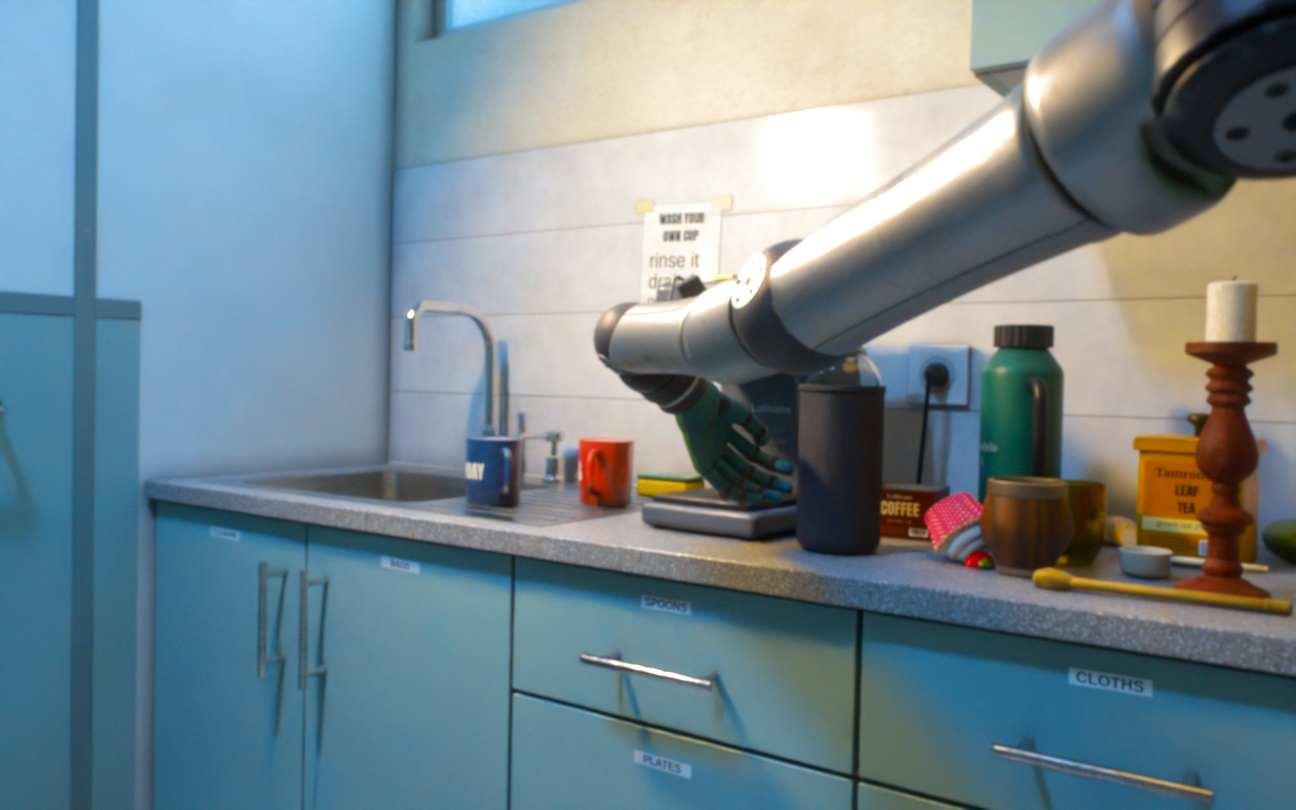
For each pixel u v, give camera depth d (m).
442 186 2.063
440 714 1.364
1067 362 1.382
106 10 1.675
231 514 1.633
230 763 1.638
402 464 2.127
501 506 1.480
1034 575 0.972
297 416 1.987
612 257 1.819
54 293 1.625
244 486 1.666
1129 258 1.337
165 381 1.774
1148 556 1.022
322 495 1.567
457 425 2.043
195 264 1.811
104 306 1.685
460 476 1.909
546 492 1.672
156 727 1.762
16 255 1.579
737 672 1.103
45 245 1.612
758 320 0.710
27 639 1.608
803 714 1.058
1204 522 0.941
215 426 1.851
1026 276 1.412
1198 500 1.096
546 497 1.589
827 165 1.581
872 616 1.014
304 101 1.977
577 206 1.864
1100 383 1.358
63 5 1.622
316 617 1.512
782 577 1.051
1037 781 0.925
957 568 1.067
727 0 1.689
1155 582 1.014
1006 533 1.012
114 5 1.685
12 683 1.593
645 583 1.171
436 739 1.368
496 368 1.981
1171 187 0.467
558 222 1.890
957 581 0.997
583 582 1.223
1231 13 0.399
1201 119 0.431
